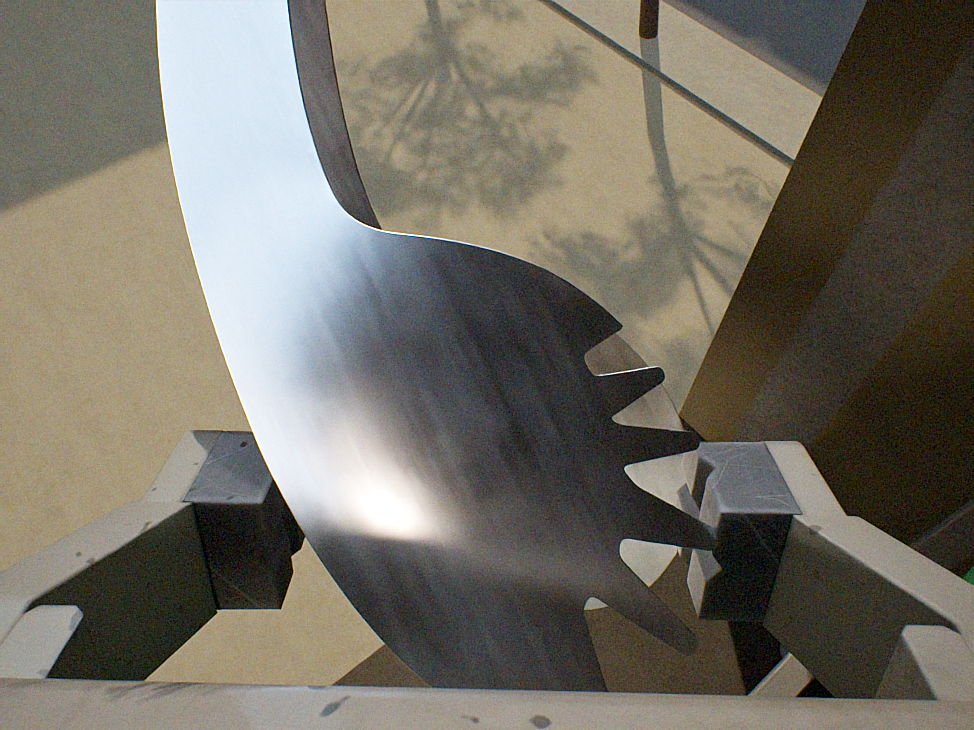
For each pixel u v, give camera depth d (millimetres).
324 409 87
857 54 720
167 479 90
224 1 93
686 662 1078
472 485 85
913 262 788
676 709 54
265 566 92
